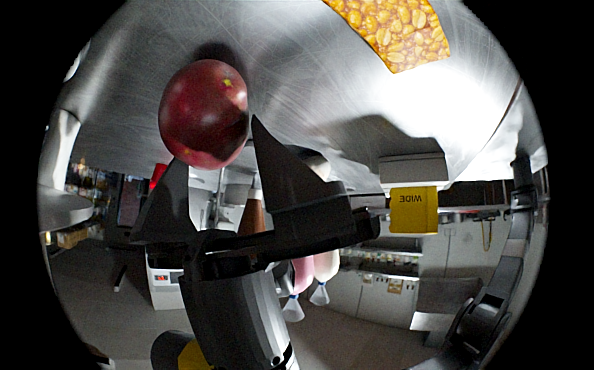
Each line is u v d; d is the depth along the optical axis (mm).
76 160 150
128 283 1523
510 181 596
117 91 56
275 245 60
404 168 183
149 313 1169
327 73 84
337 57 68
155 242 76
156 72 61
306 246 75
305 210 55
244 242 76
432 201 167
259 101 119
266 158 64
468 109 61
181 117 55
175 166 97
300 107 126
